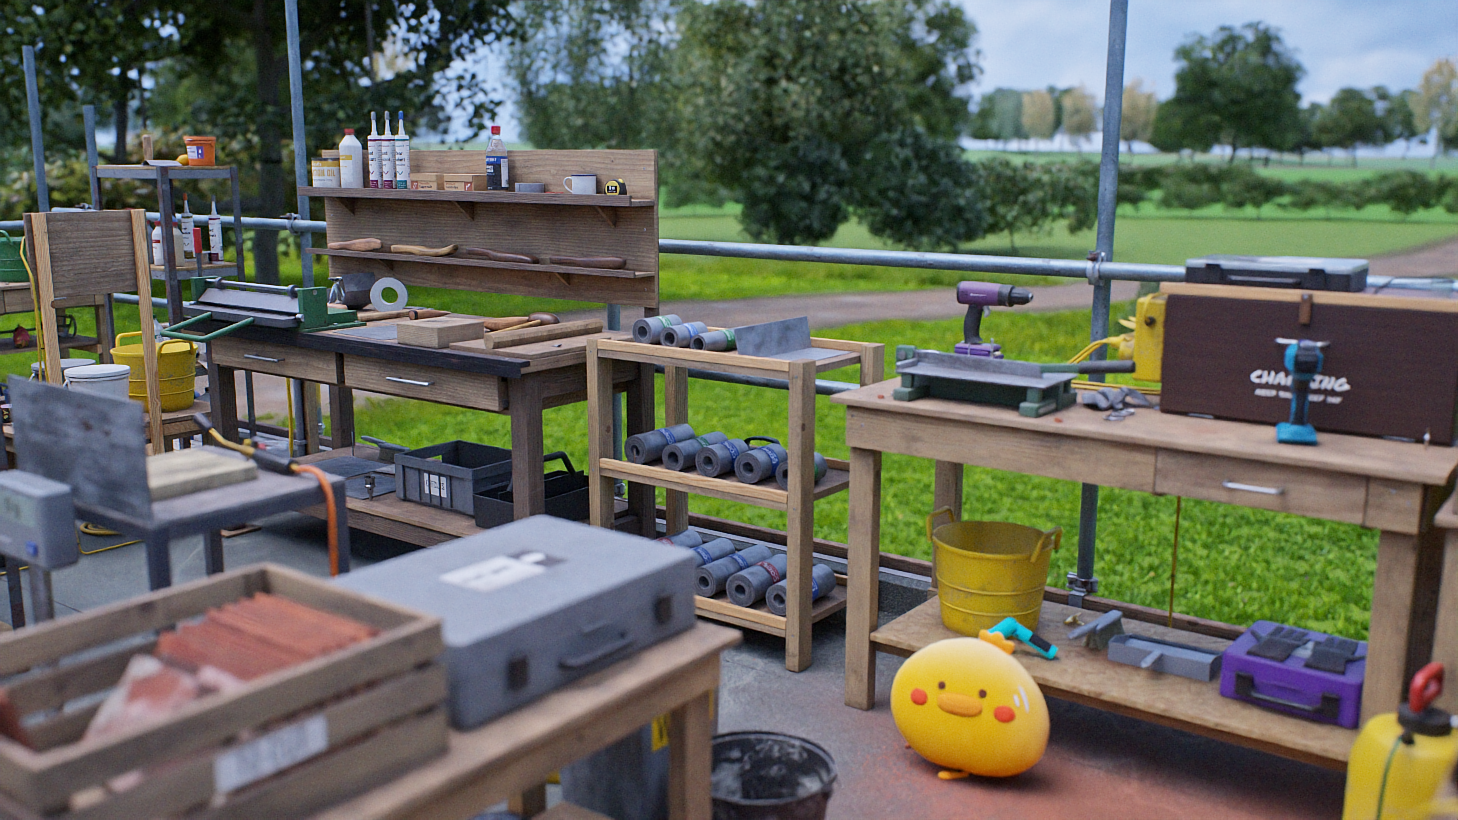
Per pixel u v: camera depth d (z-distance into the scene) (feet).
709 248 14.285
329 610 6.329
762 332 12.387
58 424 8.099
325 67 123.249
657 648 7.266
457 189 15.230
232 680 5.569
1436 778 7.359
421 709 5.896
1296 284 9.455
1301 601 37.776
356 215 16.965
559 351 12.950
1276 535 44.343
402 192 15.736
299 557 15.522
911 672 10.083
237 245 18.741
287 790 5.295
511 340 13.110
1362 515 8.507
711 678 7.404
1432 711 7.652
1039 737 9.669
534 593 6.798
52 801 4.499
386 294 130.030
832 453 56.805
